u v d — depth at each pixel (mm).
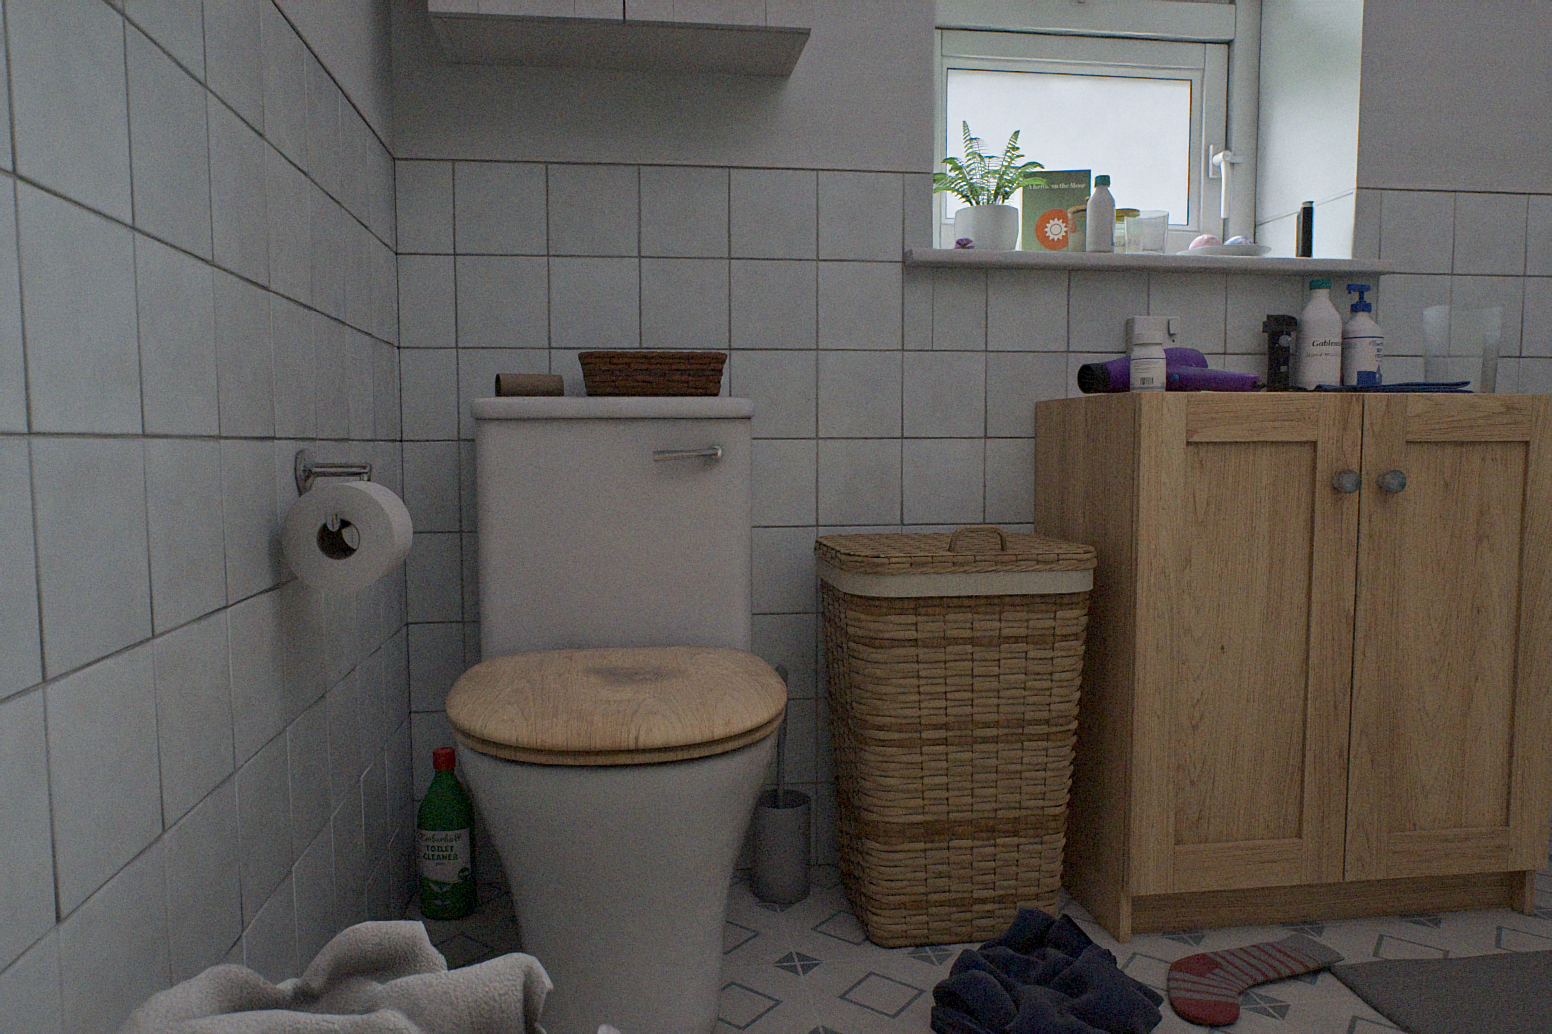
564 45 1584
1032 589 1472
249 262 988
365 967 535
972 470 1826
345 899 1300
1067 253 1773
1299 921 1615
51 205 638
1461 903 1650
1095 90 2146
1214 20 2129
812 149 1745
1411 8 1866
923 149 1770
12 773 589
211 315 892
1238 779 1540
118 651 723
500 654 1553
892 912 1525
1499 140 1909
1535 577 1570
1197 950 1528
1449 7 1875
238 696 945
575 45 1585
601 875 1140
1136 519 1485
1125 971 1468
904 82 1756
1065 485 1714
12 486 593
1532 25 1899
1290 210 2063
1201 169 2171
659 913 1185
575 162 1702
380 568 1046
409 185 1665
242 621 958
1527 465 1556
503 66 1669
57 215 644
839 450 1792
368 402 1467
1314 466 1514
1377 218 1889
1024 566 1466
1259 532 1513
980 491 1831
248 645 973
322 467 1141
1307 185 2010
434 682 1733
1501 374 1947
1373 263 1847
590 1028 1215
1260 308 1873
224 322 922
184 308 836
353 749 1355
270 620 1036
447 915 1630
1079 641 1516
